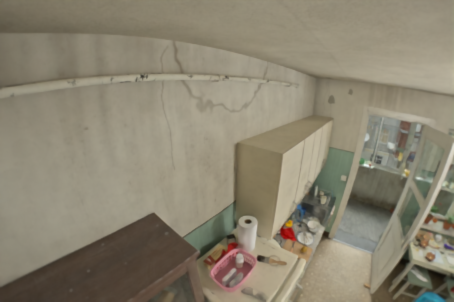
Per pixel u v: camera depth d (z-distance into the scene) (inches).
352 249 96.42
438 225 62.43
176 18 15.94
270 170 40.20
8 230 11.78
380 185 131.19
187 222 36.58
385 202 130.30
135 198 25.95
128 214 25.31
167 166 29.86
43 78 13.02
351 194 151.09
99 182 20.91
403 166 115.30
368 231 109.14
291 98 66.14
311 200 99.26
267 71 48.31
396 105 67.85
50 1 7.52
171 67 25.89
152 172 27.69
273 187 40.86
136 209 26.38
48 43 12.35
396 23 11.24
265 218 44.92
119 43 18.69
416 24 10.12
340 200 99.41
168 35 21.70
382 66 30.79
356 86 78.53
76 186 18.37
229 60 35.57
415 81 38.48
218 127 37.88
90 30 14.61
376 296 63.40
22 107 11.97
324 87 89.68
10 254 11.82
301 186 58.66
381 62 27.53
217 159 39.96
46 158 14.96
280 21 16.91
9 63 9.98
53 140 15.34
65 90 15.29
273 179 40.29
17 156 12.31
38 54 11.91
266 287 32.10
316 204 95.29
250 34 22.65
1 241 11.12
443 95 51.72
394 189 123.16
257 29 20.30
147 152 26.26
